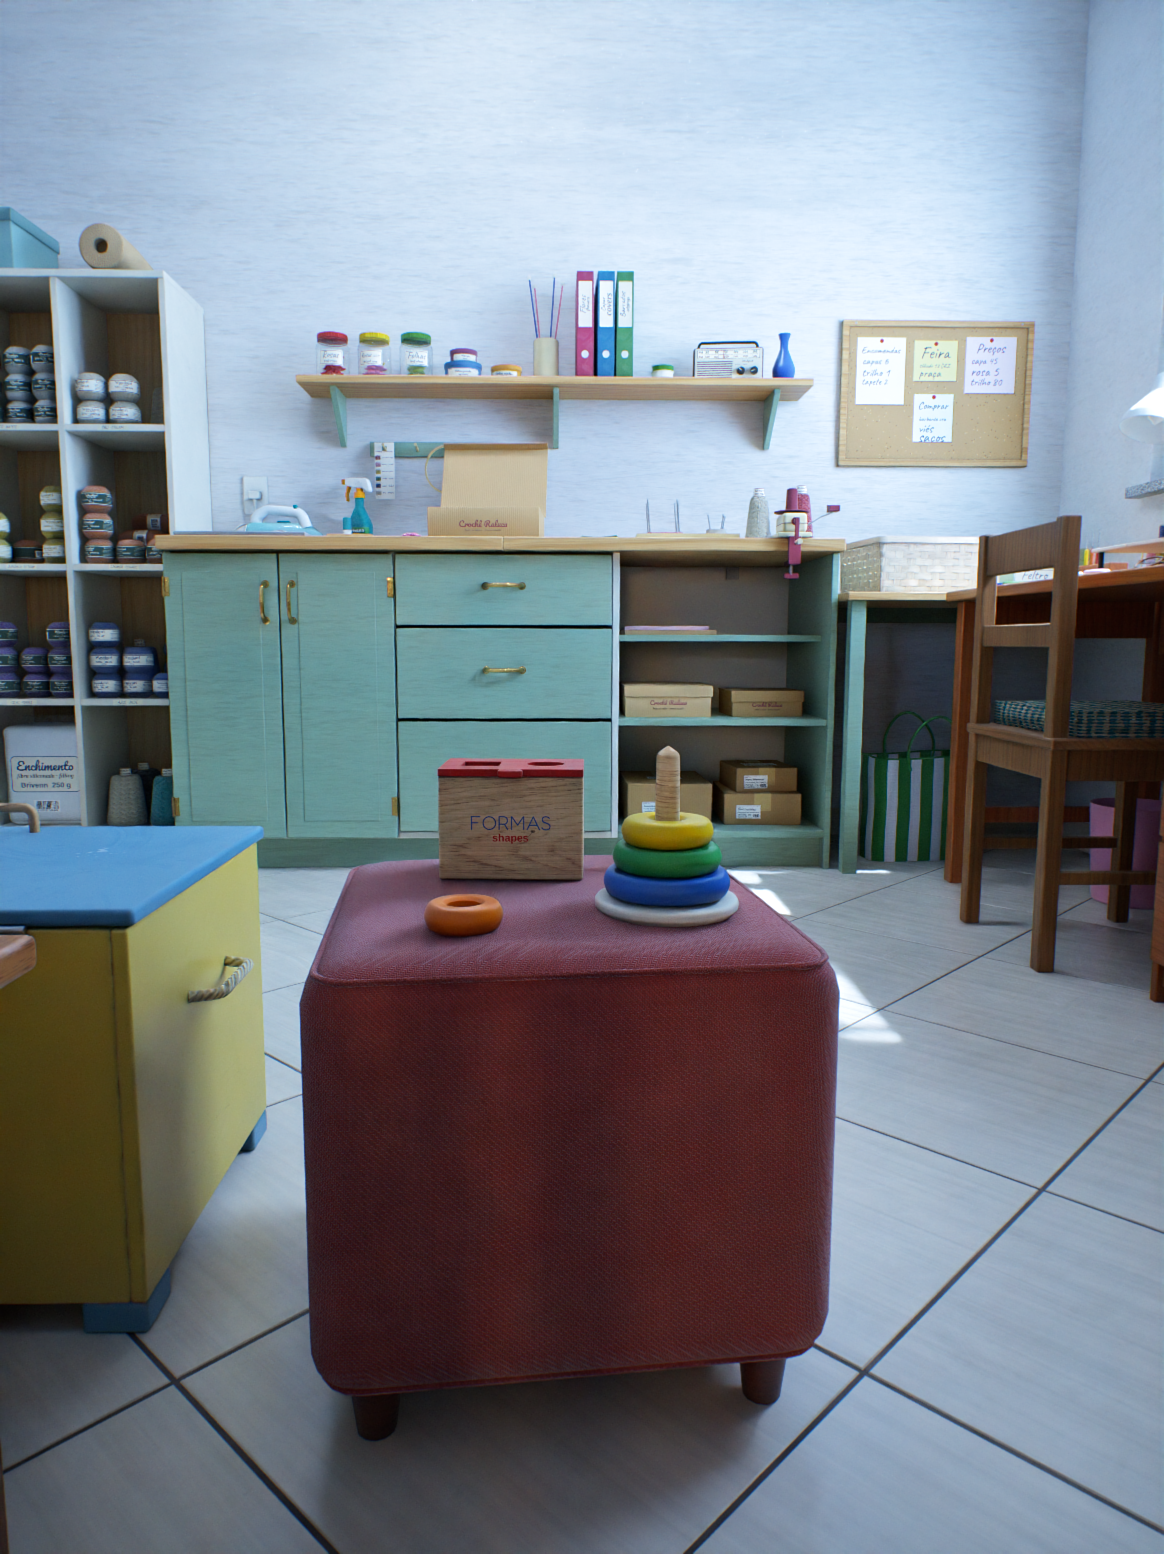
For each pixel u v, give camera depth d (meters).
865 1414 0.850
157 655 3.228
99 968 0.902
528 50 3.102
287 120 3.113
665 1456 0.805
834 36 3.115
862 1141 1.314
